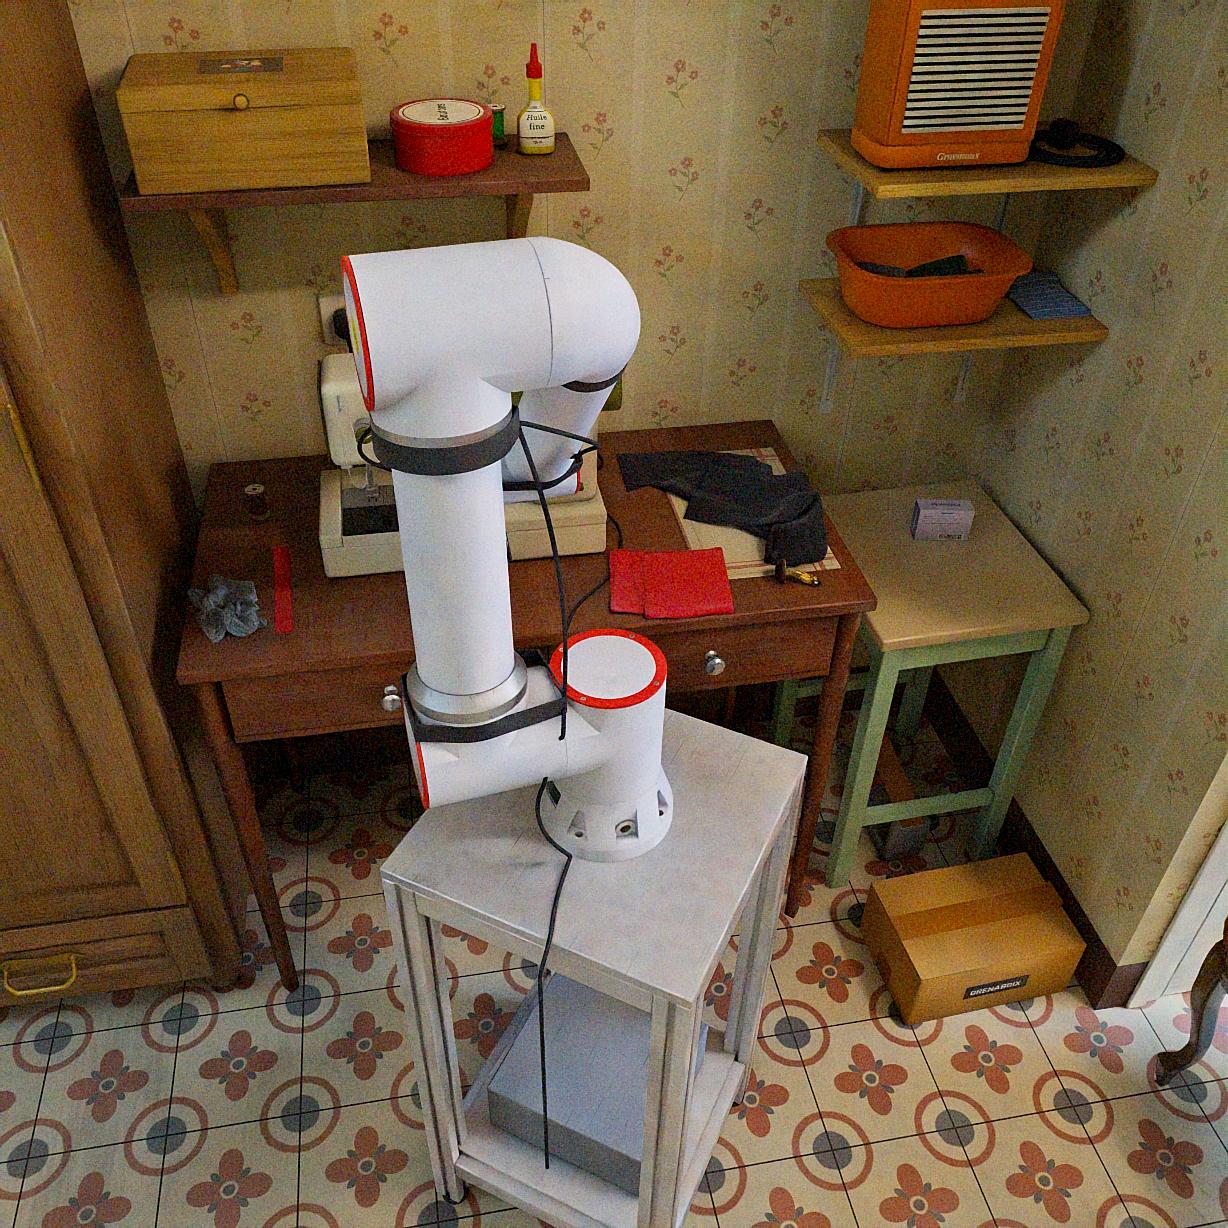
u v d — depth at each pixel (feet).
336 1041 6.109
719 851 3.985
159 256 5.315
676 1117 3.990
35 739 4.807
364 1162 5.610
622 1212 4.973
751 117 5.414
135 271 5.313
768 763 4.318
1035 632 5.926
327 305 5.578
